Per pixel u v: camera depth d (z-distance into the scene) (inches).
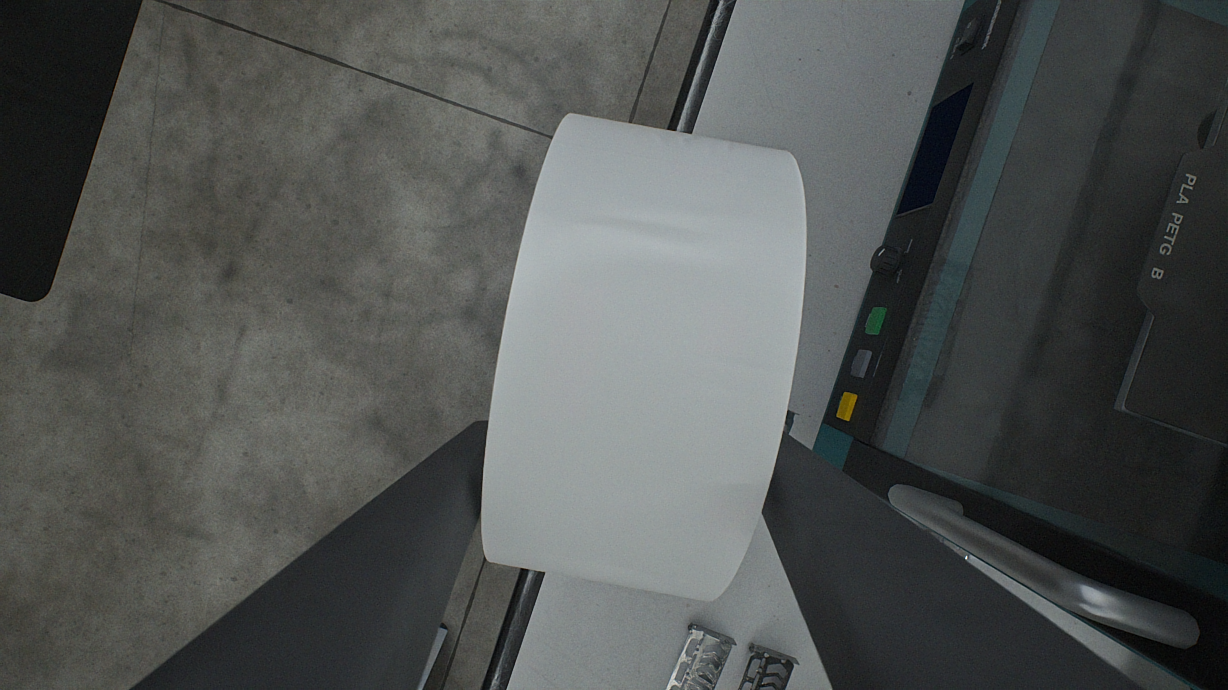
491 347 50.15
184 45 48.34
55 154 48.05
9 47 47.65
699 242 4.19
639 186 4.39
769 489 4.35
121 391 48.95
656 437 4.06
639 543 4.45
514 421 4.08
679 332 4.02
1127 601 7.00
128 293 48.74
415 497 4.05
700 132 19.73
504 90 49.55
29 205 48.08
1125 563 8.08
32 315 48.47
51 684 49.43
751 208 4.37
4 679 49.25
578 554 4.66
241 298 49.14
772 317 4.04
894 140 20.01
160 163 48.54
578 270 4.08
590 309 4.03
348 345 49.63
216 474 49.49
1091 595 7.05
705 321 4.03
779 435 4.02
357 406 49.82
